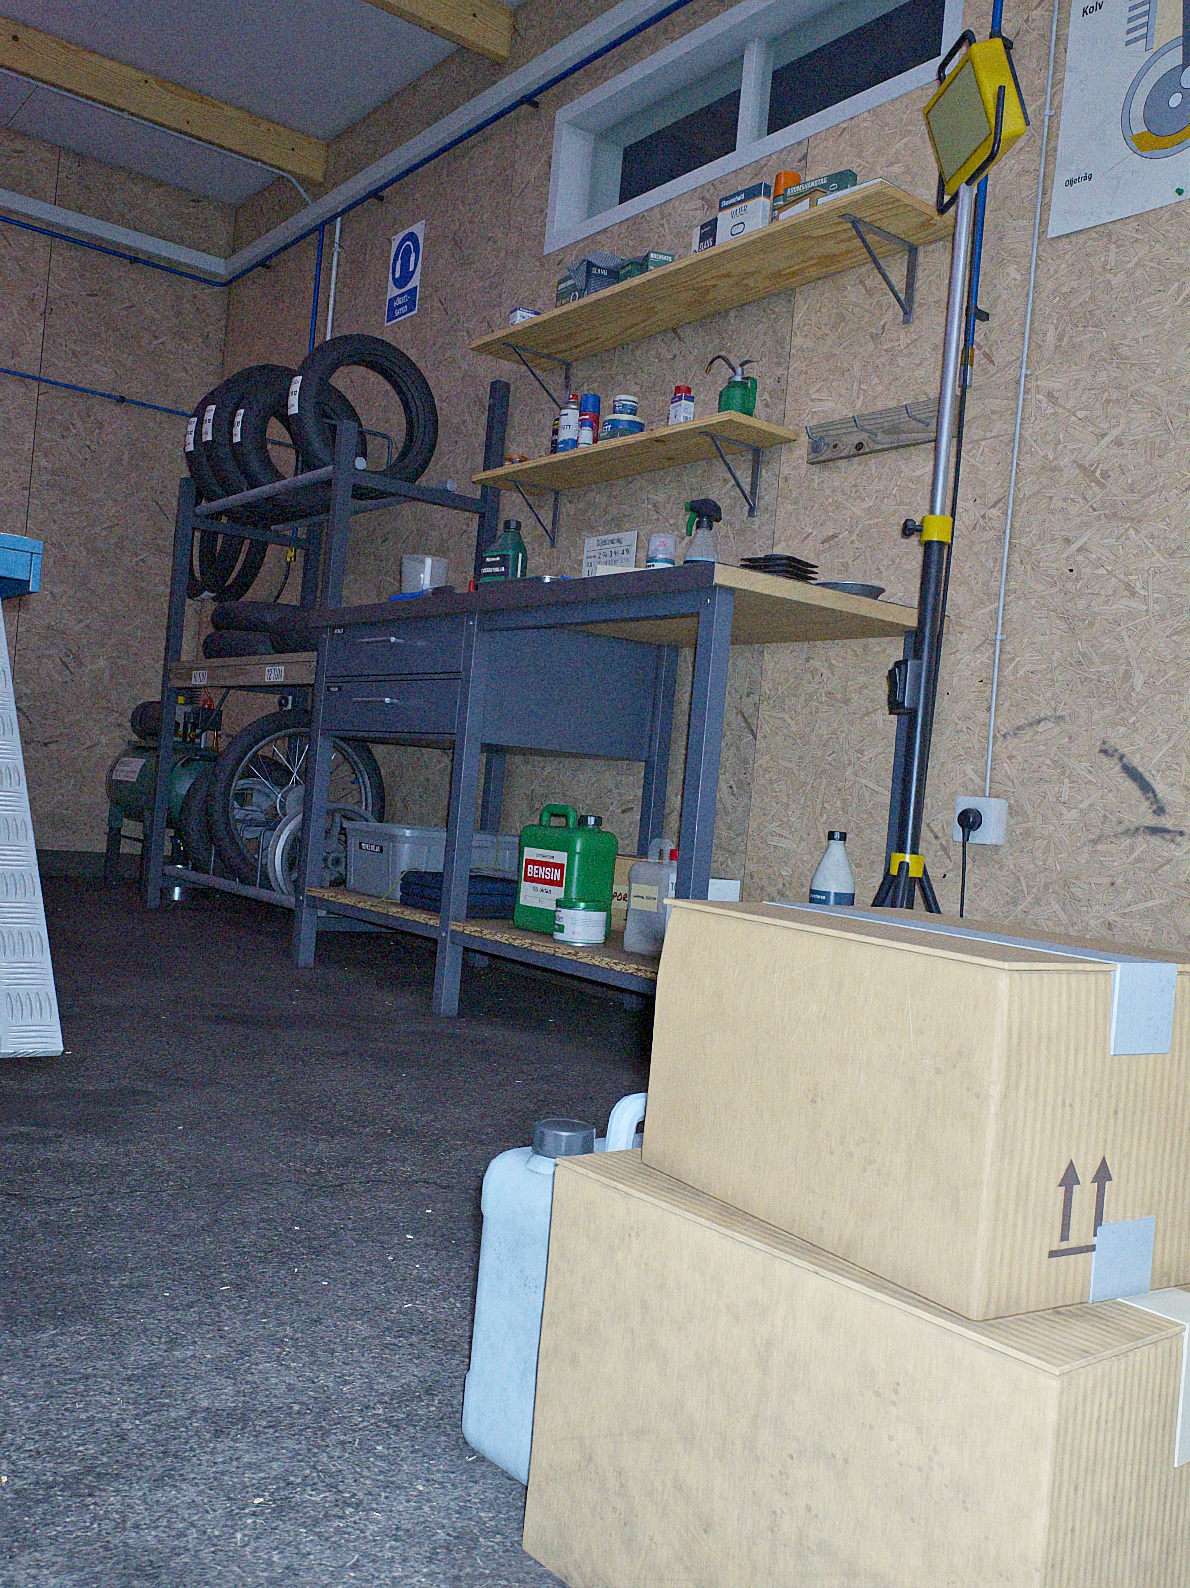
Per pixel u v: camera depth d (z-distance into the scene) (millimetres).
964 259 2197
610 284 3292
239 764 3964
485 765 3759
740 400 2950
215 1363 1117
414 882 3094
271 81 4591
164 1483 924
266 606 4224
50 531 5280
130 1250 1356
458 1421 1052
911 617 2550
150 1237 1398
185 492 4499
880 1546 669
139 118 4609
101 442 5378
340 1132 1875
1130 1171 703
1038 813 2437
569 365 3672
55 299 5248
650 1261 808
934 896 2203
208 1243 1395
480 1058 2474
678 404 3023
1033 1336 641
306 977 3270
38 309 5214
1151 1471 660
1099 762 2349
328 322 4846
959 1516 637
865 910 932
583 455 3268
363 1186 1636
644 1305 809
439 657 2984
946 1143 670
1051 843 2412
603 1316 836
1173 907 2225
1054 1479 606
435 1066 2369
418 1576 842
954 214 2683
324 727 3398
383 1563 853
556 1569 853
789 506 2986
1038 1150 665
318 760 3422
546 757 3639
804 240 2762
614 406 3296
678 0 3334
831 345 2920
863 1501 679
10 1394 1032
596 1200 848
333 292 4846
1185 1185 728
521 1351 970
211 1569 830
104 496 5395
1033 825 2444
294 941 3445
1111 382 2383
